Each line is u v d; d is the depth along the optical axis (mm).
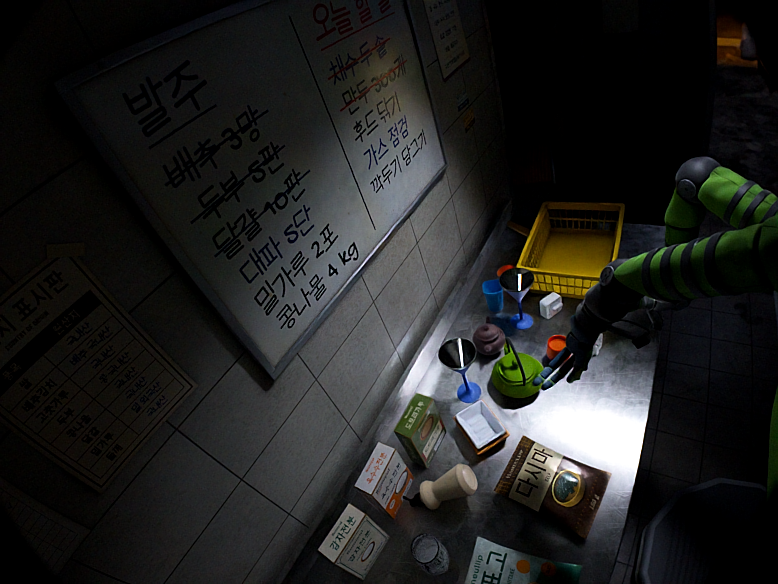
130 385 534
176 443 607
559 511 776
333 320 881
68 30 401
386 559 846
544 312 1198
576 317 680
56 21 385
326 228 808
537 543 775
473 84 1290
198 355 623
